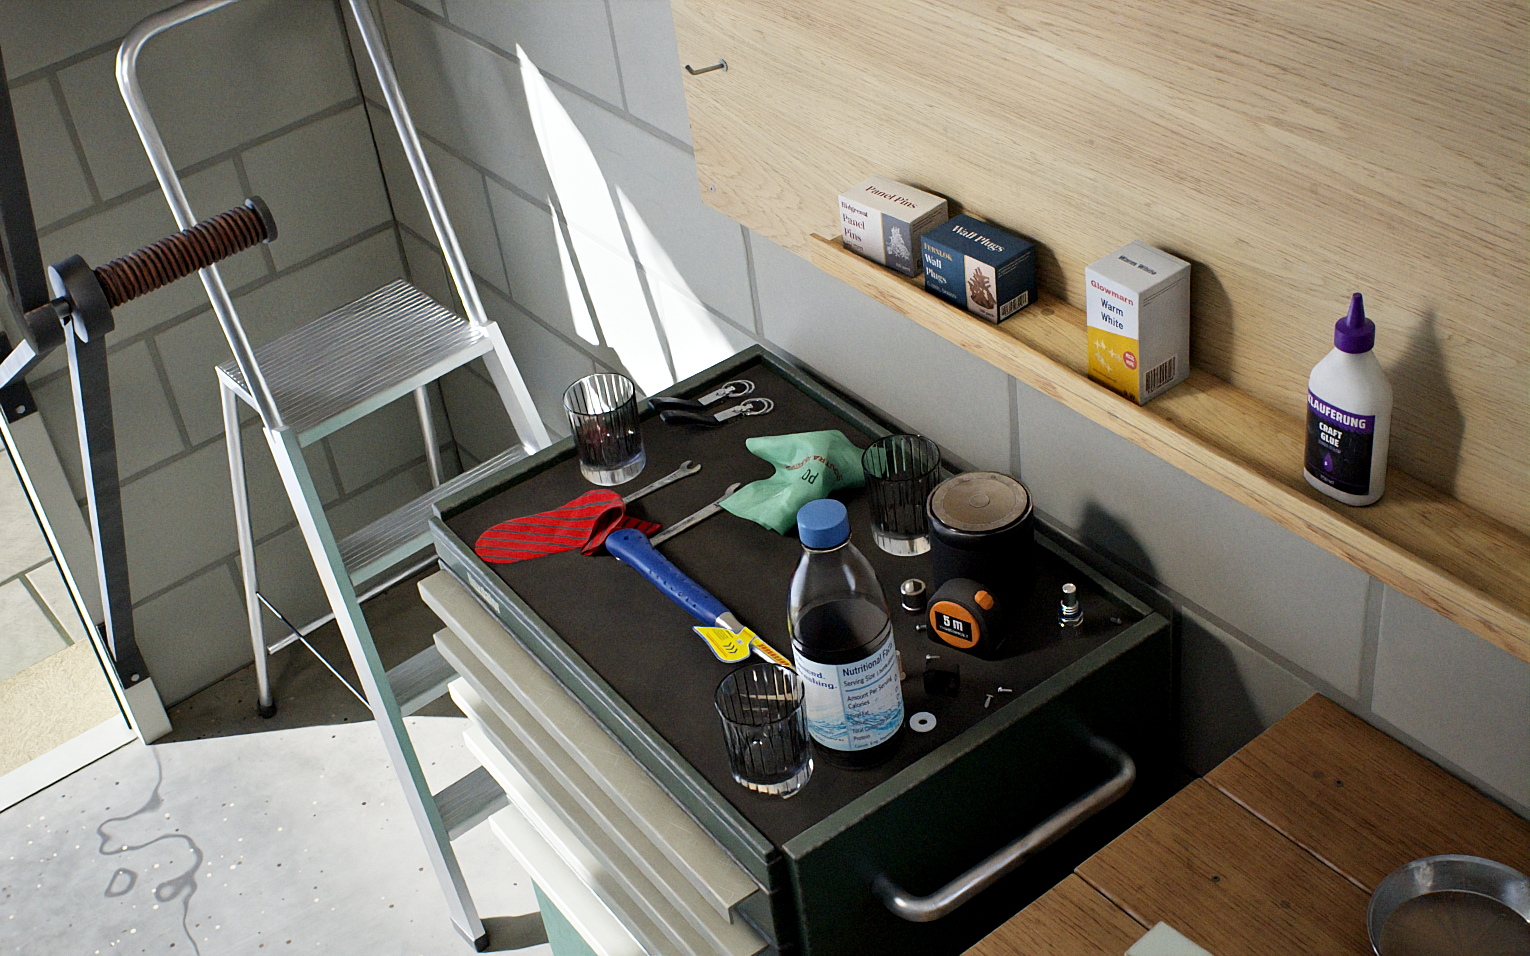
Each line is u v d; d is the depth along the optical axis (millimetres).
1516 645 1343
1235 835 1618
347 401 2562
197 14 2375
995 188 1768
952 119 1773
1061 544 1989
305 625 3185
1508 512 1429
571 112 2459
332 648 3388
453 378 3297
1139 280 1561
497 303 2971
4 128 1738
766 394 2200
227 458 3174
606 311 2653
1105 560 1936
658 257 2445
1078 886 1598
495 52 2569
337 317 2742
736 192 2164
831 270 1874
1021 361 1682
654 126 2296
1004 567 1802
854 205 1835
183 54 2831
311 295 3138
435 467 3130
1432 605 1395
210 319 3045
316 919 2886
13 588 3656
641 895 1886
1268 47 1415
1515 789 1591
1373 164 1384
